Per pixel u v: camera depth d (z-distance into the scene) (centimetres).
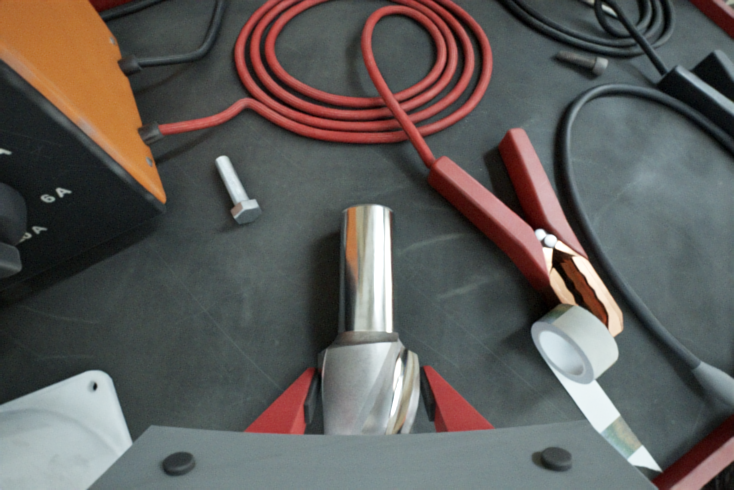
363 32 21.6
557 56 23.2
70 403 14.5
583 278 17.3
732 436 15.0
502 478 6.0
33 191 11.4
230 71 21.7
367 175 19.6
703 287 18.4
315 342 16.7
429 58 22.6
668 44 25.0
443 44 22.4
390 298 15.0
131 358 15.9
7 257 10.7
